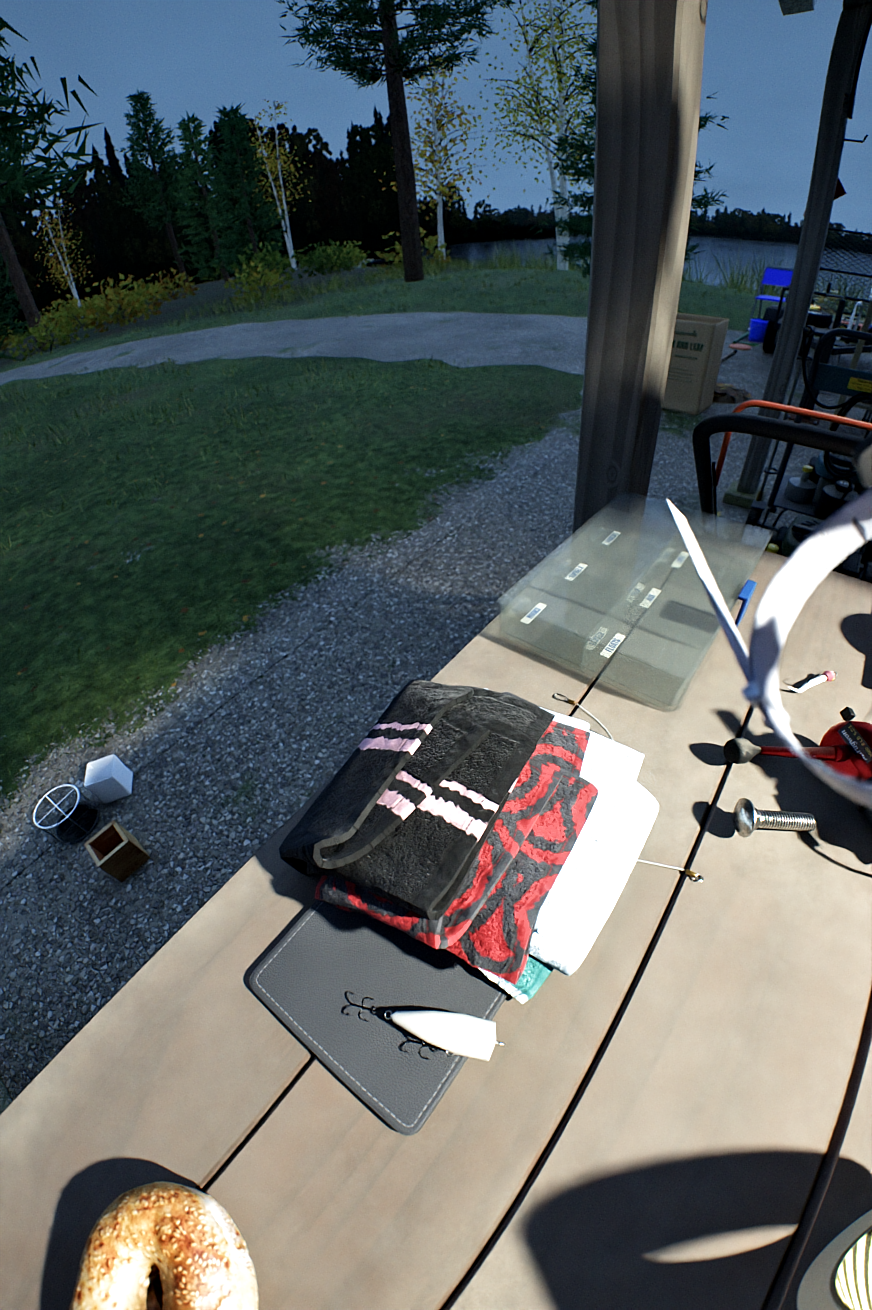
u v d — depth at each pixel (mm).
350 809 286
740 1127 205
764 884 291
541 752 326
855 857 297
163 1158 204
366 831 269
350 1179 201
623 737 380
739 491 2345
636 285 514
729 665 427
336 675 1674
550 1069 233
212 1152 208
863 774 306
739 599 418
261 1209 190
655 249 479
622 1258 172
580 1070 232
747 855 306
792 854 303
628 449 651
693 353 3098
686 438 3030
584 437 677
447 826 270
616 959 269
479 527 2330
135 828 1290
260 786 1372
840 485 1712
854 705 385
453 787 288
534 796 294
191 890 1160
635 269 504
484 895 250
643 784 349
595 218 489
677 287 546
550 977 265
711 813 330
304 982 265
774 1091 215
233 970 274
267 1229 184
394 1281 170
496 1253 178
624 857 296
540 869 265
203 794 1361
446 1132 216
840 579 508
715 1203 184
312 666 1714
